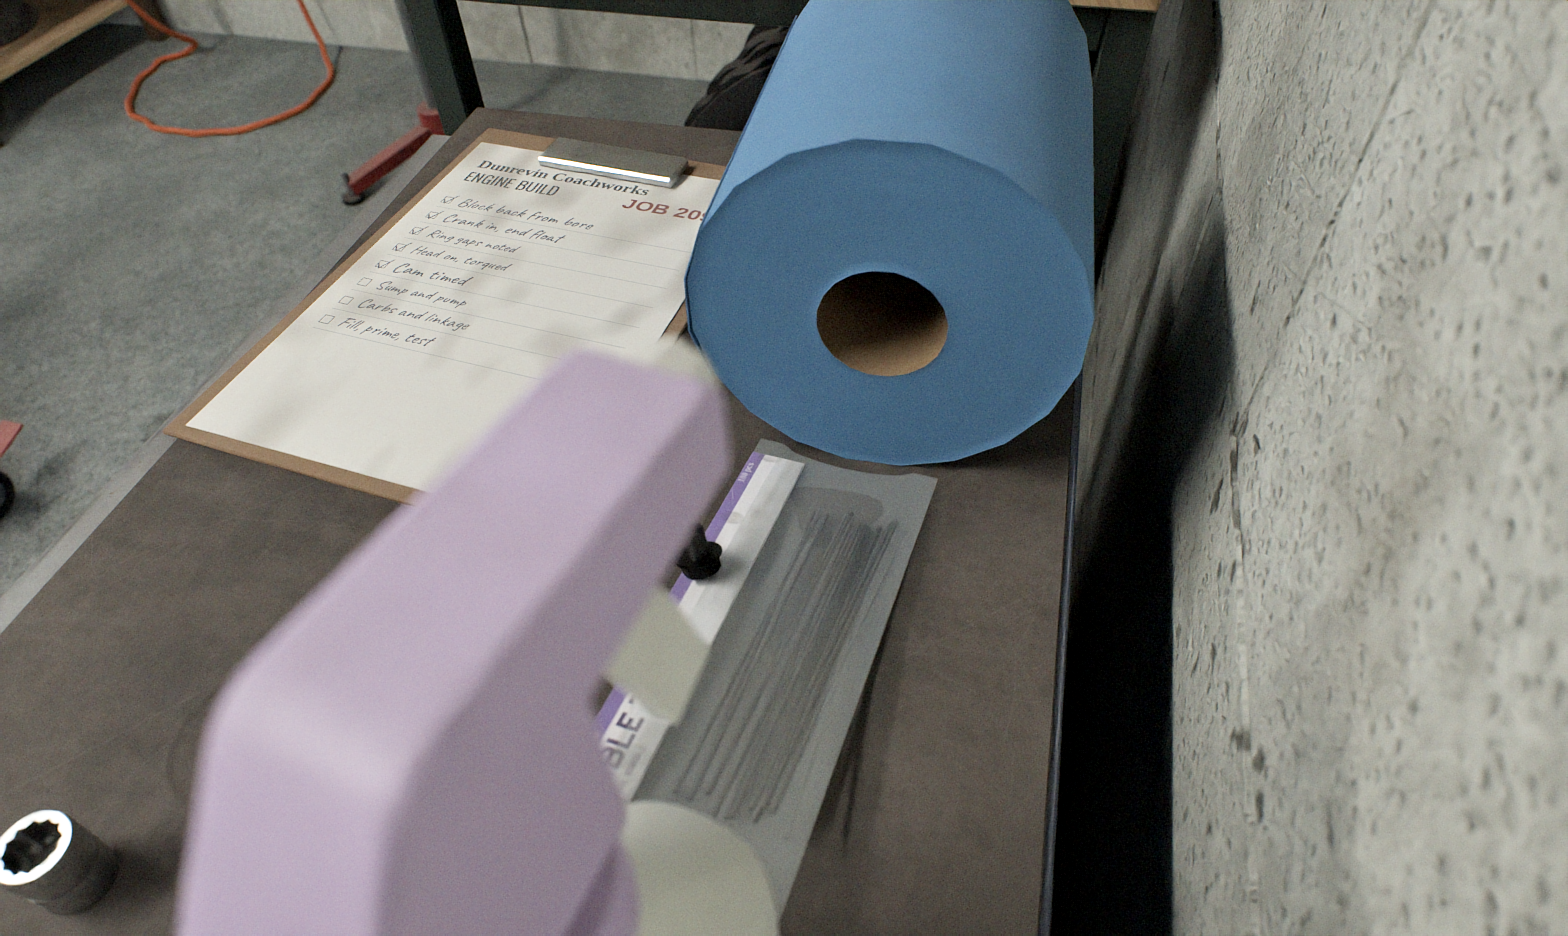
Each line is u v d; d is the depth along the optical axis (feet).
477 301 1.847
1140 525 2.092
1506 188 0.757
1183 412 1.852
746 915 0.680
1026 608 1.346
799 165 1.188
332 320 1.827
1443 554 0.749
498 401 1.657
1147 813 1.541
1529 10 0.774
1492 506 0.691
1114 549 2.414
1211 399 1.634
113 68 8.431
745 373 1.466
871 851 1.130
